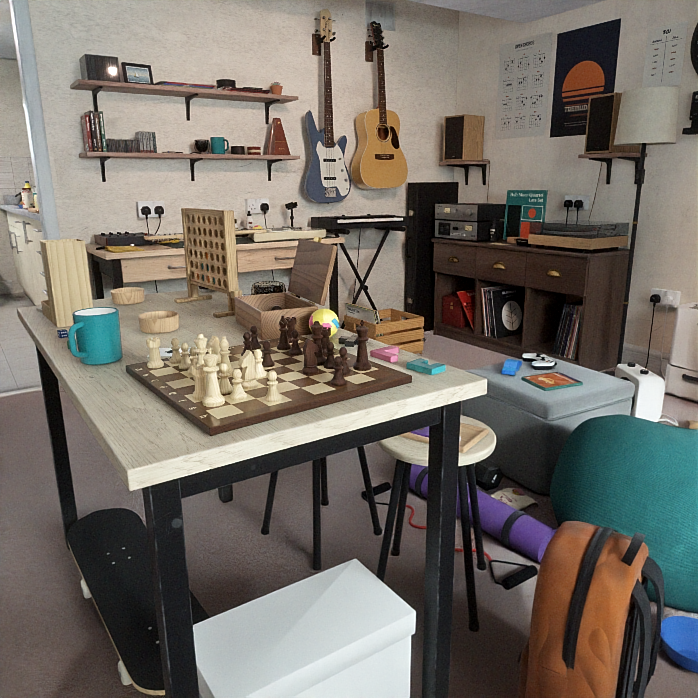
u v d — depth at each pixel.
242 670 1.018
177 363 1.084
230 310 1.541
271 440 0.809
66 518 1.806
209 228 1.569
